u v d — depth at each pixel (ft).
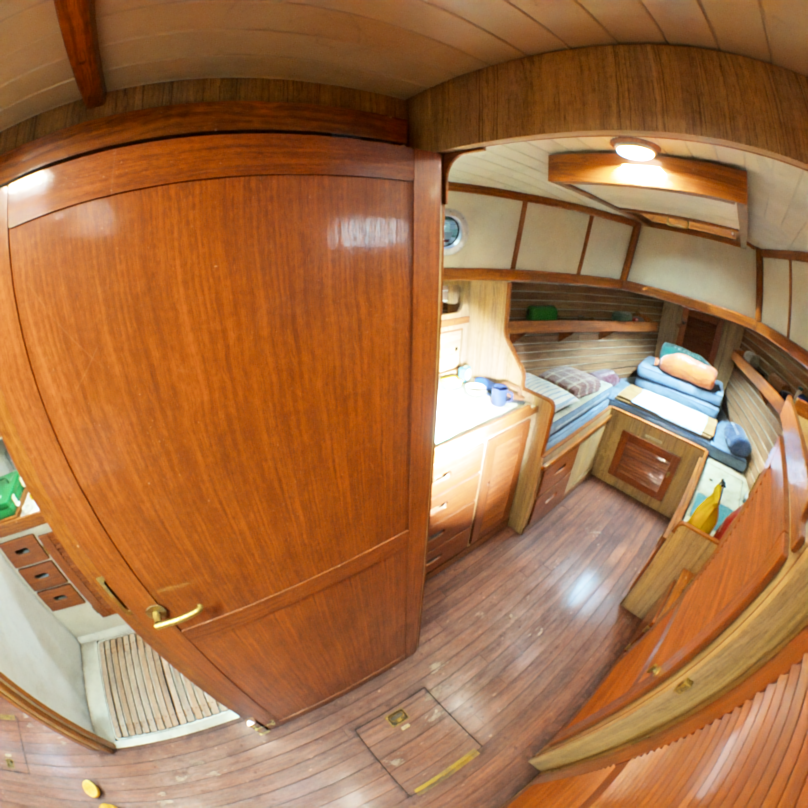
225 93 1.187
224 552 1.864
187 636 1.865
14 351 0.833
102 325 1.093
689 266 4.604
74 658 2.902
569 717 3.138
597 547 5.982
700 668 1.029
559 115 1.094
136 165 0.911
